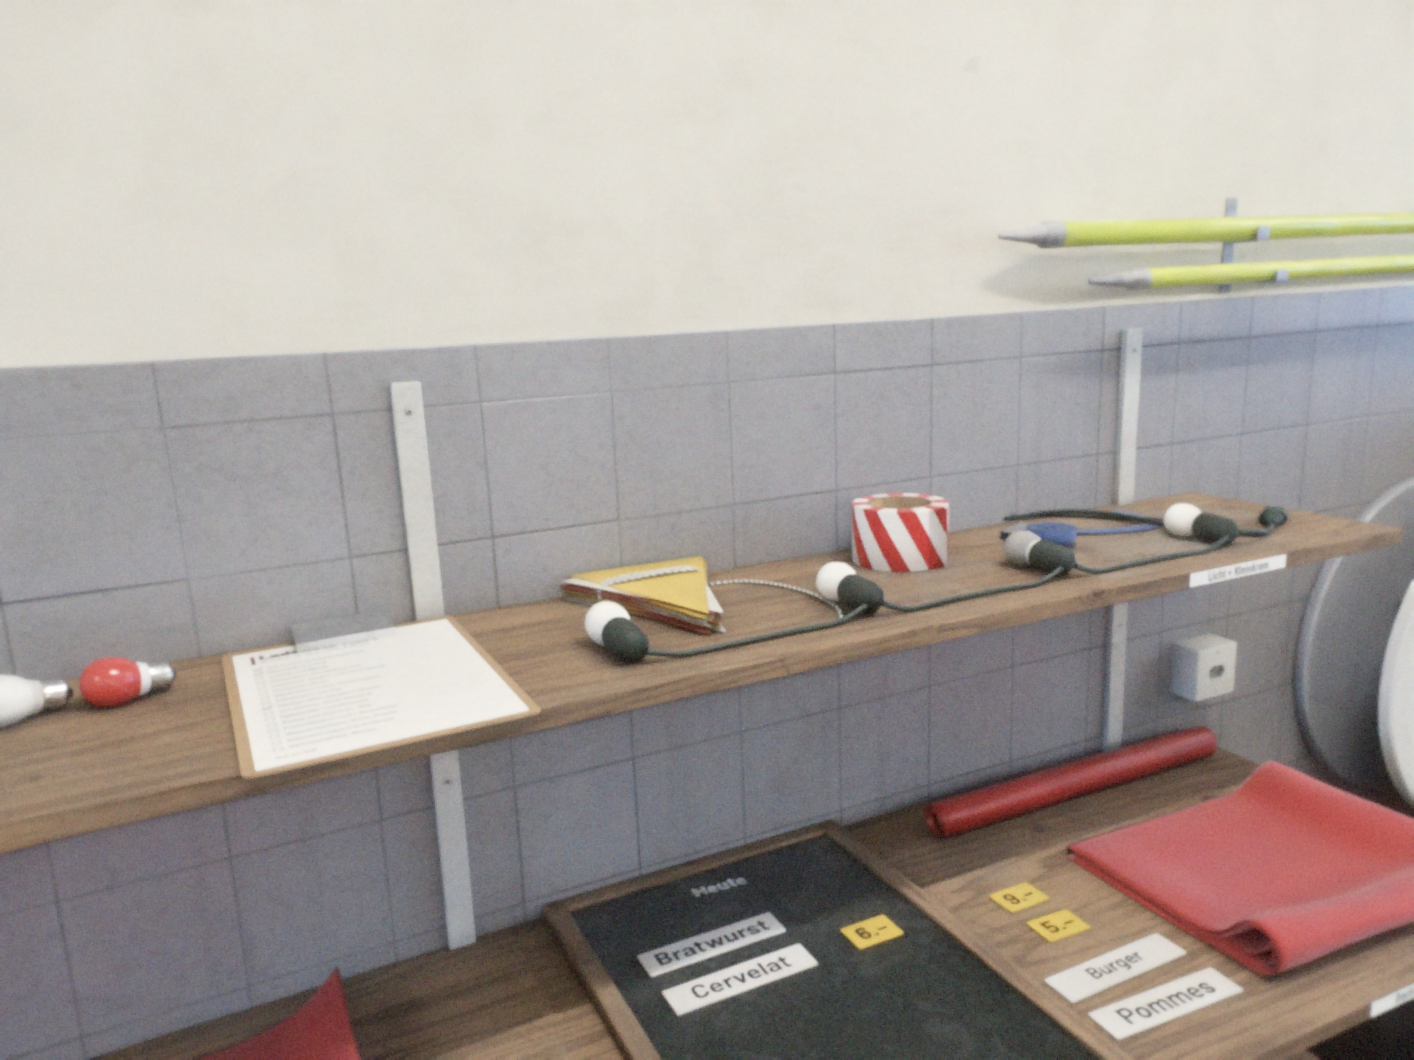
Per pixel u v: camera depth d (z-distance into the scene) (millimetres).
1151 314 1555
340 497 1098
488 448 1156
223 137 1000
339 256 1062
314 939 1174
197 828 1097
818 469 1351
